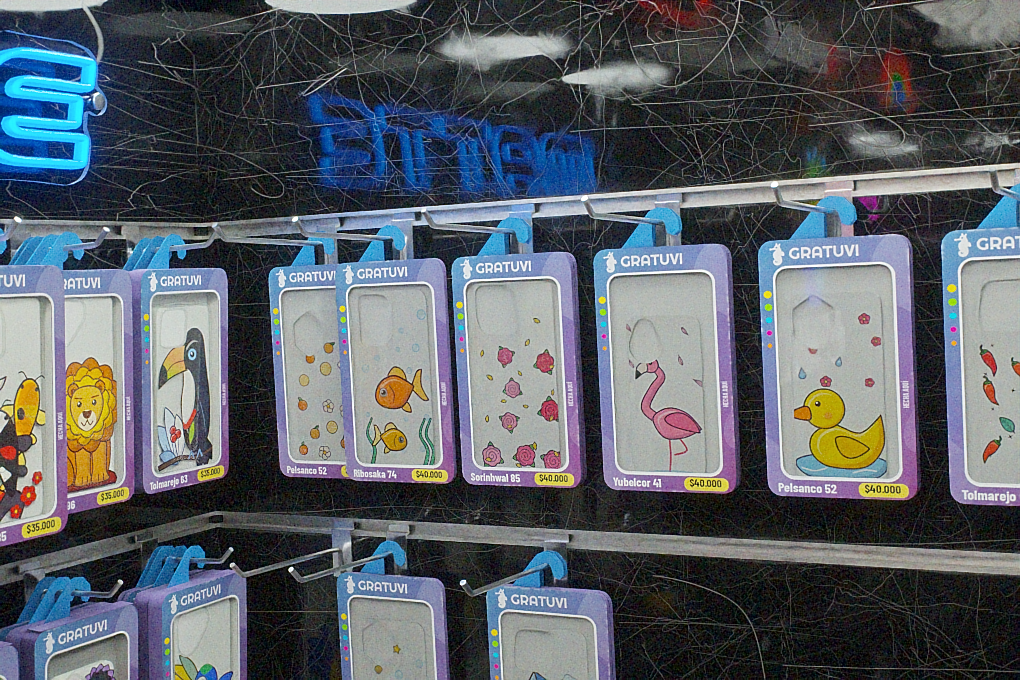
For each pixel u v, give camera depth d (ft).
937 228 3.439
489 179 4.028
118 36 4.232
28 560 3.886
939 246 3.439
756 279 3.666
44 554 3.939
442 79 4.084
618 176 3.836
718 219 3.706
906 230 3.475
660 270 3.704
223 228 4.543
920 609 3.510
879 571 3.554
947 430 3.455
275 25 4.359
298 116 4.336
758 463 3.691
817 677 3.647
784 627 3.682
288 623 4.465
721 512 3.748
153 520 4.324
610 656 3.850
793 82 3.590
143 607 4.067
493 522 4.085
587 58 3.861
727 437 3.648
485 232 3.799
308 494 4.399
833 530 3.605
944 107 3.416
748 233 3.669
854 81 3.516
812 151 3.576
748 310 3.681
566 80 3.895
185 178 4.483
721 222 3.703
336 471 4.278
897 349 3.423
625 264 3.751
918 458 3.439
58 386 3.407
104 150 4.172
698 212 3.732
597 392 3.902
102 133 4.166
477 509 4.108
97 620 3.836
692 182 3.735
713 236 3.716
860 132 3.516
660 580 3.843
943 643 3.488
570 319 3.839
